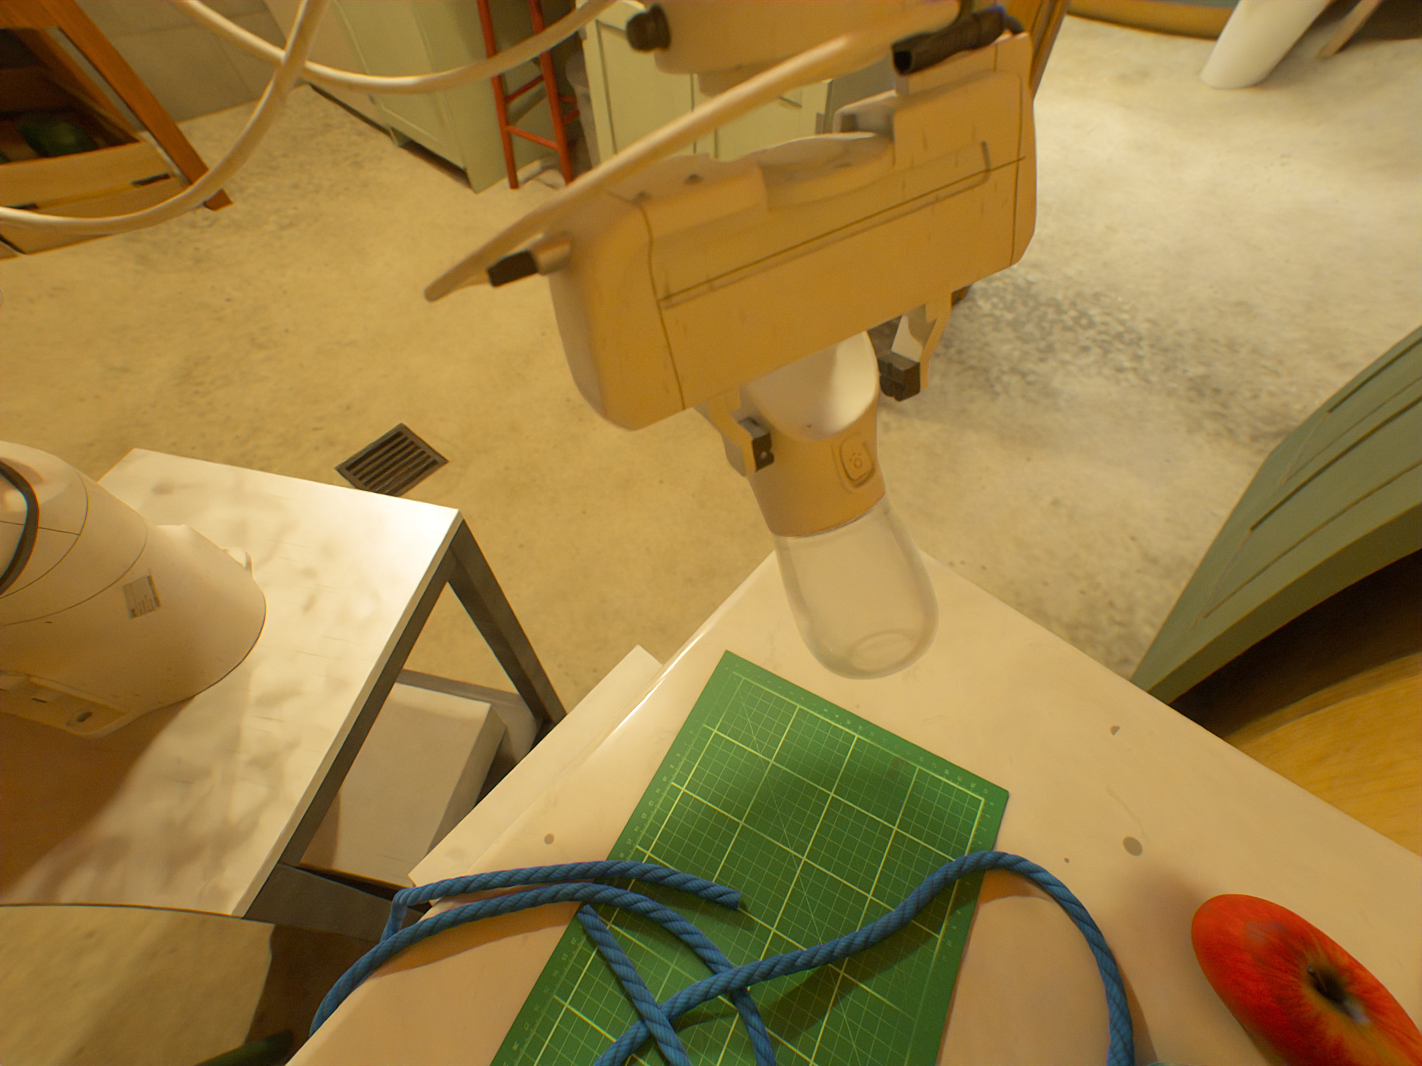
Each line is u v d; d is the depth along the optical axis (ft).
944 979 1.602
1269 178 8.028
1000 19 0.885
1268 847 1.764
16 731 2.202
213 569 2.247
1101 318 6.916
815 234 0.860
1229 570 4.432
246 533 2.562
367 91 0.880
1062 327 6.857
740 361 0.880
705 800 1.815
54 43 8.128
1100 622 5.139
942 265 0.961
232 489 2.672
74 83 8.278
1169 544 5.493
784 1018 1.566
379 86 0.878
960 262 0.973
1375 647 3.523
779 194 0.793
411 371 6.661
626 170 0.534
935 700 1.960
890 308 0.954
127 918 4.271
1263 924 1.505
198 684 2.221
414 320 7.055
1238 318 6.865
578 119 8.754
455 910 1.663
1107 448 6.025
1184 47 9.615
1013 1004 1.587
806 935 1.649
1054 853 1.746
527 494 5.851
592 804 1.822
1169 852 1.750
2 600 1.803
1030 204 0.985
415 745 3.662
